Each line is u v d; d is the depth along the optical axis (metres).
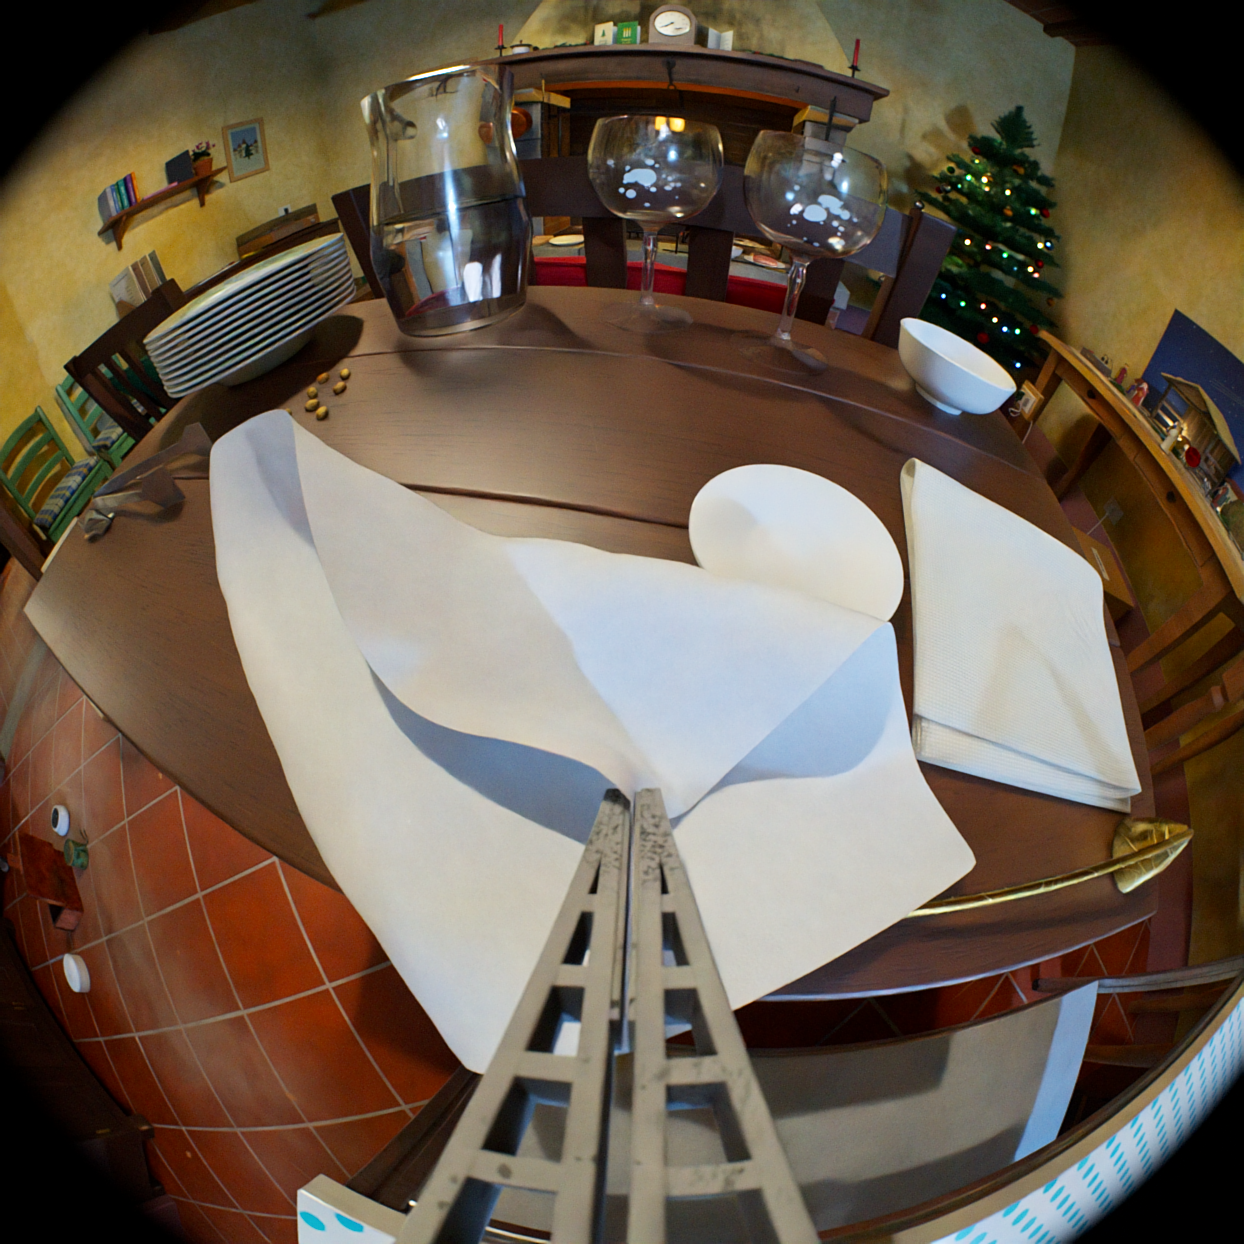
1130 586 1.017
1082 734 0.115
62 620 0.130
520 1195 0.251
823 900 0.088
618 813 0.080
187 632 0.134
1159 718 0.778
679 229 1.602
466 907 0.074
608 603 0.121
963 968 0.082
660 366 0.240
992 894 0.079
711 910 0.087
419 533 0.118
